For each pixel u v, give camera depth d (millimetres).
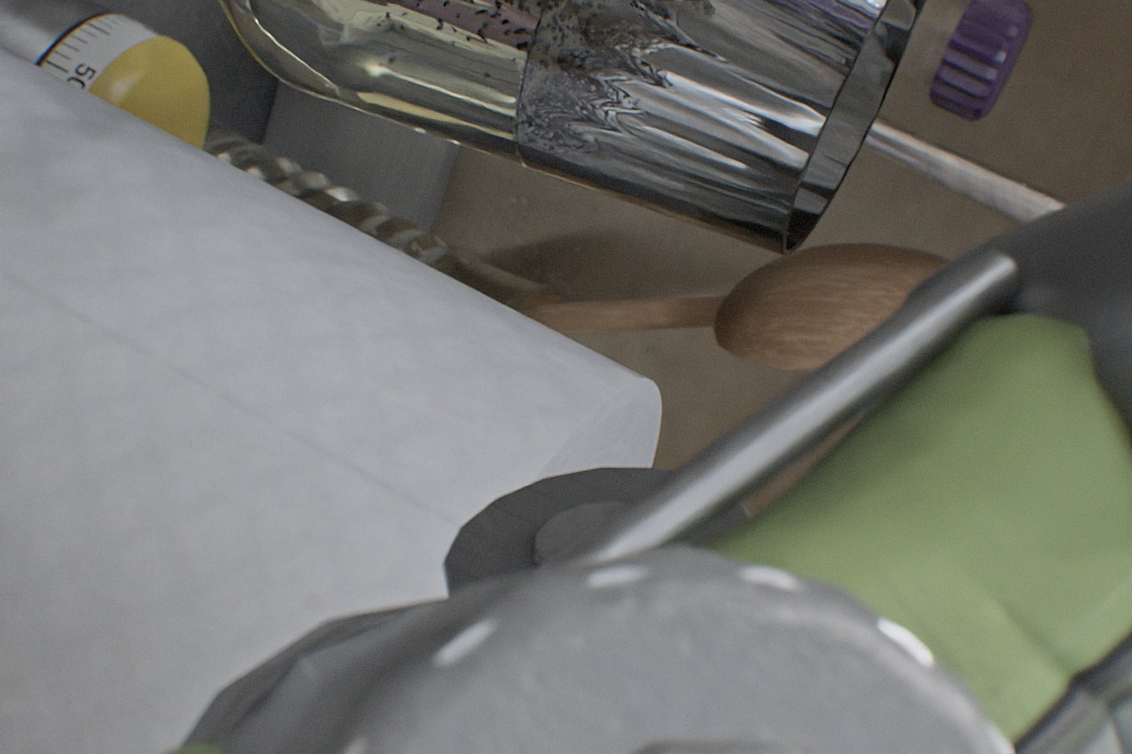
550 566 55
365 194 646
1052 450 55
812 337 475
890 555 53
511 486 215
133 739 204
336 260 243
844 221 597
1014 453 55
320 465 213
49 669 207
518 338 242
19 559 209
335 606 205
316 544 208
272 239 242
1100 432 55
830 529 54
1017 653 52
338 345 226
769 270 502
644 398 258
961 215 581
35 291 224
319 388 220
